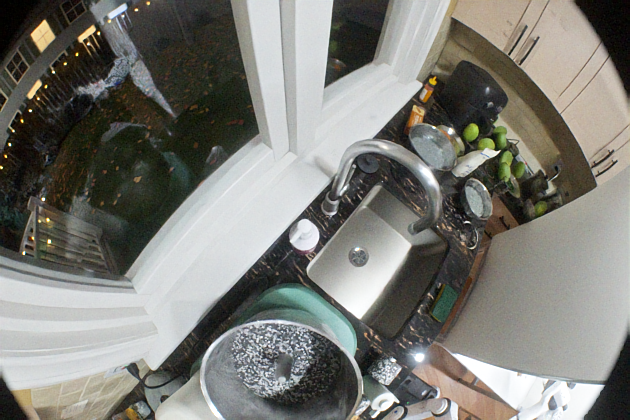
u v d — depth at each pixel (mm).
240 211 378
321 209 590
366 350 456
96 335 150
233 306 486
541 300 244
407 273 737
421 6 276
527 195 653
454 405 550
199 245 352
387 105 535
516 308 332
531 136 608
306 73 238
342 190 540
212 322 472
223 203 350
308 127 363
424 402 720
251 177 371
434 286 515
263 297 413
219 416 175
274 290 420
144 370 352
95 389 138
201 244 353
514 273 431
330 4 170
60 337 77
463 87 603
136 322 264
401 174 641
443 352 1161
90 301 157
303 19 152
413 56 465
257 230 396
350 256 758
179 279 333
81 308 141
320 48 213
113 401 232
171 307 333
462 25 496
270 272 527
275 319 236
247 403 250
